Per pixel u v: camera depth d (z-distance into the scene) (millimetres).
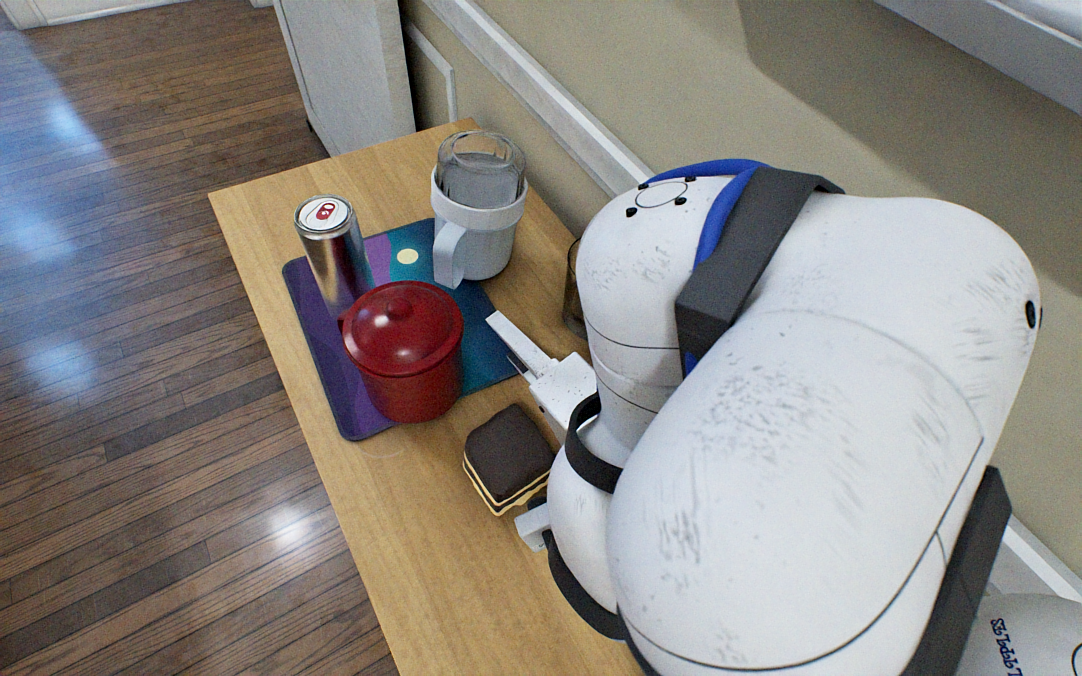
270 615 1174
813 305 162
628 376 253
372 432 584
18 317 1559
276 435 1402
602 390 283
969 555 136
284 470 1352
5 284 1621
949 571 133
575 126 666
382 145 857
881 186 393
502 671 471
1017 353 163
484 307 685
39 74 2205
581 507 290
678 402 159
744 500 126
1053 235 318
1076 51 231
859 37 367
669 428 150
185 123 2081
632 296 225
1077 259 313
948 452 137
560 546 330
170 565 1218
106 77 2218
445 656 475
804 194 189
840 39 378
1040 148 308
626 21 548
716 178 231
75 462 1336
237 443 1385
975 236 174
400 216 772
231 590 1197
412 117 1127
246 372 1499
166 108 2126
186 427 1401
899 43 348
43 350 1504
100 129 2036
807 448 130
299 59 1801
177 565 1219
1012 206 330
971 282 162
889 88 363
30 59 2259
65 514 1267
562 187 788
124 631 1143
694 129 526
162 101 2149
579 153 689
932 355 147
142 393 1448
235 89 2219
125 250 1717
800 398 138
